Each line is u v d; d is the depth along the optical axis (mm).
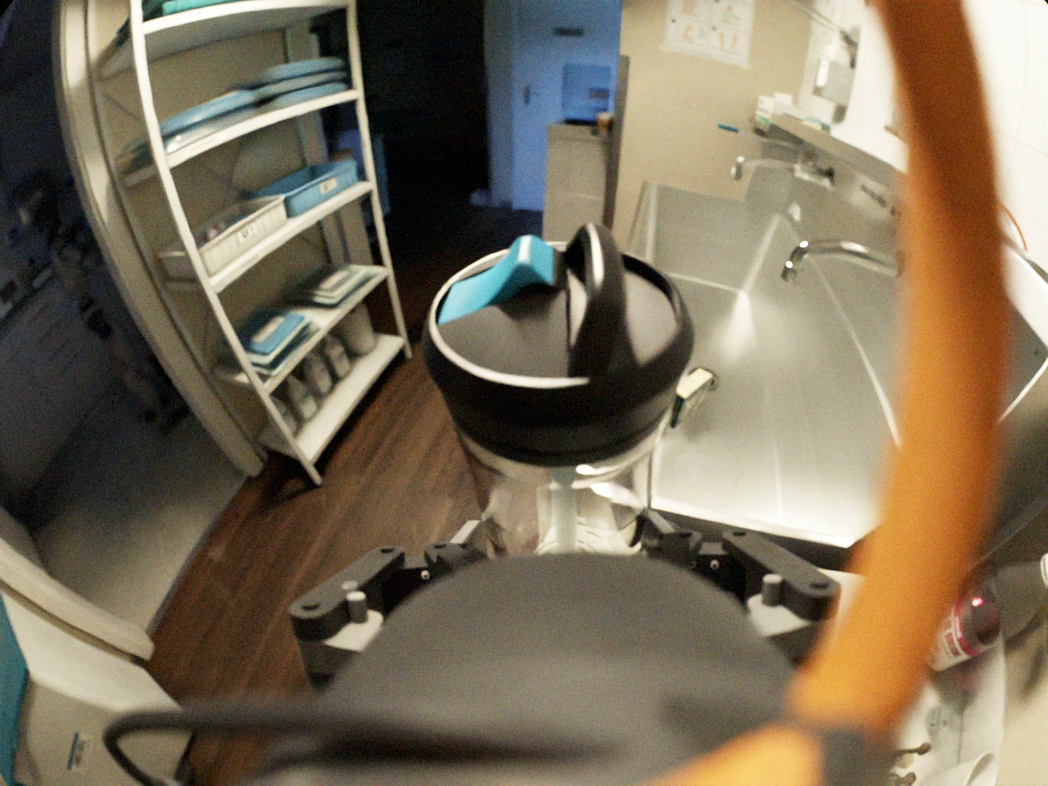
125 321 1467
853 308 568
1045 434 129
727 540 119
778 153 854
